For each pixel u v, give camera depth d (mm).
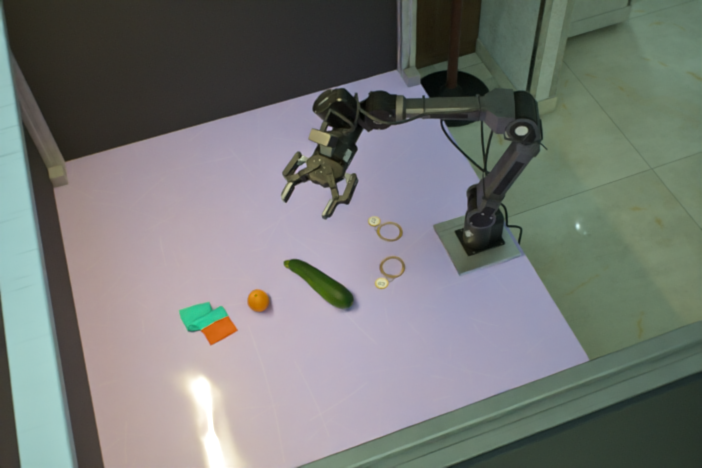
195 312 1813
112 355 1767
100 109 2030
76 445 1437
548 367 1711
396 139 2124
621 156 3165
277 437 1640
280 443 1632
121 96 2022
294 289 1853
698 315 2726
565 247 2914
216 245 1937
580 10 3450
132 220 1992
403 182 2034
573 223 2977
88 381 1726
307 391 1698
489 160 3178
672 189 3057
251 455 1619
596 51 3536
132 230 1973
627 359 646
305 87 2214
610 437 666
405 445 610
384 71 2272
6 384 1139
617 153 3175
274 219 1978
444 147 2101
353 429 1644
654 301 2765
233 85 2121
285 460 1610
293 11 2011
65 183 2065
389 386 1698
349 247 1919
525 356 1729
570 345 1741
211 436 1646
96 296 1861
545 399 636
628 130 3247
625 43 3561
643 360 647
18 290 688
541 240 2936
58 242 1891
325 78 2215
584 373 640
